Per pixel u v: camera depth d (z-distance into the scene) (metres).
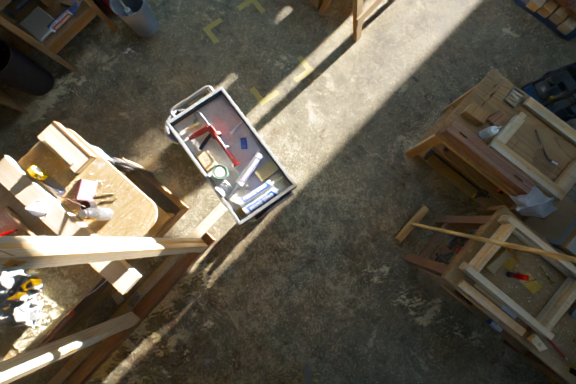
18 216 1.606
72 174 1.647
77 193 1.607
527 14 2.674
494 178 1.888
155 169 2.541
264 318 2.397
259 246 2.462
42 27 2.352
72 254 1.074
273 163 1.714
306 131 2.568
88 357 2.374
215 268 2.444
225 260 2.451
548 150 1.905
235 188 1.695
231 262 2.449
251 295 2.418
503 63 2.624
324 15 2.687
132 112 2.599
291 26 2.677
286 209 2.494
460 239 2.211
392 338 2.373
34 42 2.224
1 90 2.571
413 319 2.388
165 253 1.778
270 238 2.468
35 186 1.597
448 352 2.358
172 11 2.703
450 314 2.390
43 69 2.541
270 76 2.626
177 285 2.431
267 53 2.651
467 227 2.062
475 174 2.128
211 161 1.726
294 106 2.594
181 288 2.428
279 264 2.444
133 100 2.611
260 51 2.653
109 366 2.364
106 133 2.580
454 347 2.362
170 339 2.383
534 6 2.582
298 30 2.673
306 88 2.611
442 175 2.516
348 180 2.518
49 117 2.600
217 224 2.484
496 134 1.920
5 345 1.549
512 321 1.619
